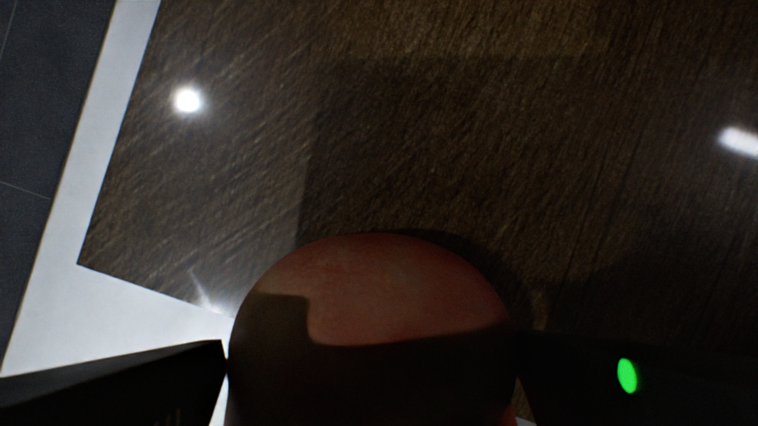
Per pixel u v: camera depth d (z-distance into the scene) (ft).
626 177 0.574
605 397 0.264
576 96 0.560
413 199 0.566
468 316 0.364
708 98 0.567
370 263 0.366
